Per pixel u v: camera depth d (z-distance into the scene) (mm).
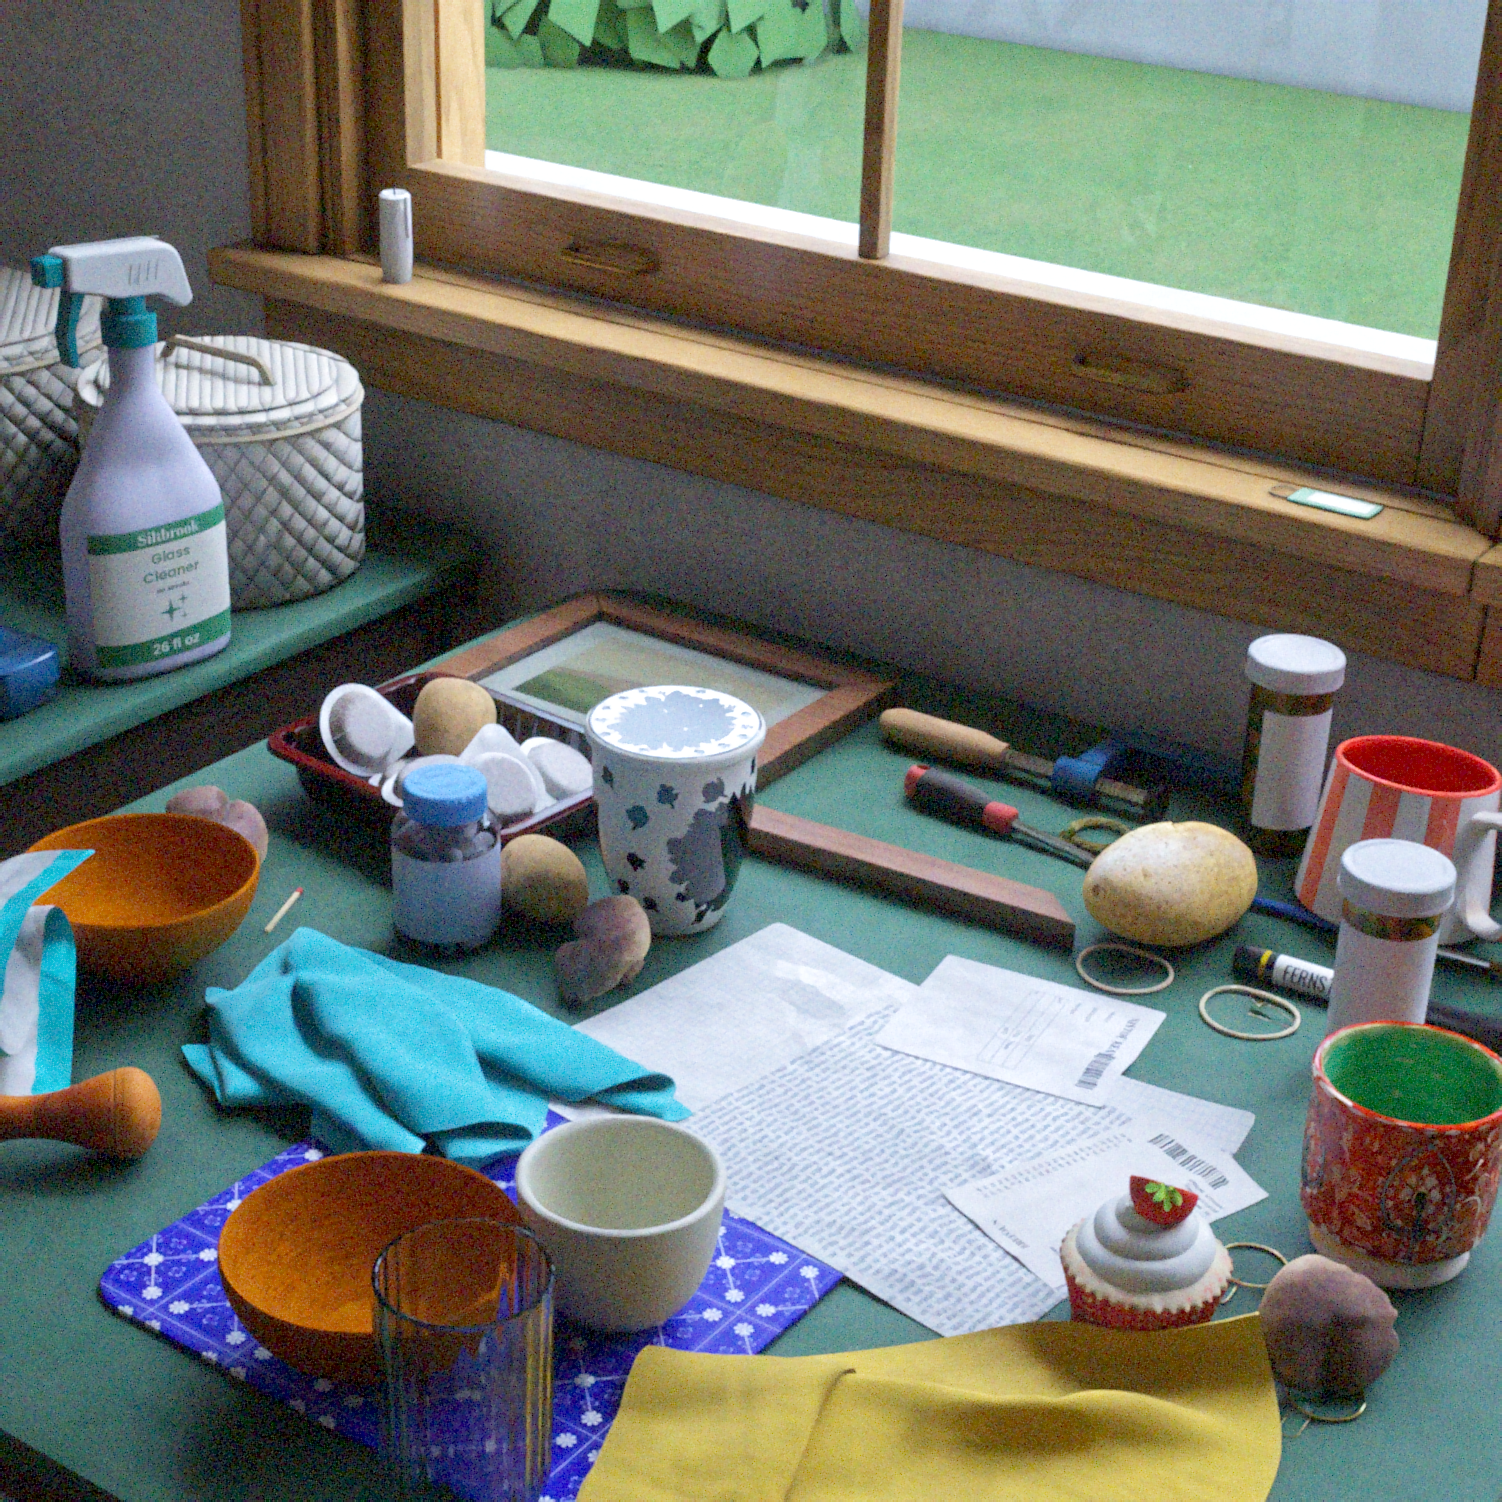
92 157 2000
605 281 1794
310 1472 985
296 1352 981
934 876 1394
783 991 1311
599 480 1818
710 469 1740
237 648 1674
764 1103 1216
